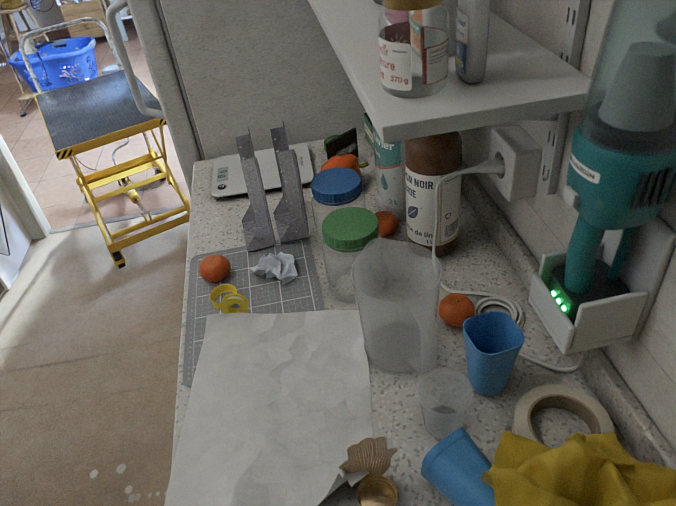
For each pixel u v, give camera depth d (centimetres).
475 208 98.7
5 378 195.7
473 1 51.8
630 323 56.3
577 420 64.7
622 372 63.2
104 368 194.9
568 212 68.9
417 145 78.4
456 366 72.9
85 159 327.9
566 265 56.0
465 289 84.1
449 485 55.6
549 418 65.4
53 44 402.5
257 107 122.8
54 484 160.5
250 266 93.3
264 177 113.4
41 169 323.9
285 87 121.0
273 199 109.7
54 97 237.9
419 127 52.6
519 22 72.0
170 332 205.8
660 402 56.8
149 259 242.8
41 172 320.8
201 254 97.4
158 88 116.2
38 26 508.6
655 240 51.3
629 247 54.9
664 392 55.8
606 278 57.9
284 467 63.9
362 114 128.5
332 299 85.4
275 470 63.6
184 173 130.1
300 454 65.0
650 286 53.5
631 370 61.2
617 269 56.6
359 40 72.2
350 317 81.9
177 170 304.7
